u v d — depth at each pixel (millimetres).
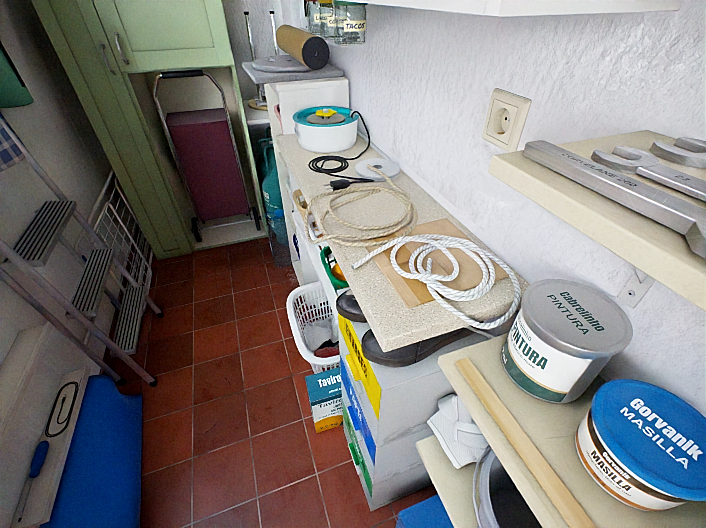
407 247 637
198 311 1720
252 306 1746
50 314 1090
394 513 1061
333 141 983
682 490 301
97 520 912
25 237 1034
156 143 1734
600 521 347
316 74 1103
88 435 1044
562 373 403
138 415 1234
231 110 2070
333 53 1234
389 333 486
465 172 665
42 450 932
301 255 1484
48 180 1174
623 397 371
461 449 643
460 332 664
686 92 322
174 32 1444
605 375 471
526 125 504
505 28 501
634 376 432
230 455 1193
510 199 567
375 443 757
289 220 1762
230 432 1254
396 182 857
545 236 516
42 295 1137
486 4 268
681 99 327
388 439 749
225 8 1792
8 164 957
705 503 359
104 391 1170
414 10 705
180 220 1959
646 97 353
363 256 624
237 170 1999
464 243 630
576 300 425
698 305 183
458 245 621
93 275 1250
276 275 1932
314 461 1177
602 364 392
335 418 1227
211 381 1416
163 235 1966
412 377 616
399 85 833
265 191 1925
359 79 1060
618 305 432
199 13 1435
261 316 1693
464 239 631
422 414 730
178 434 1249
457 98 638
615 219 221
